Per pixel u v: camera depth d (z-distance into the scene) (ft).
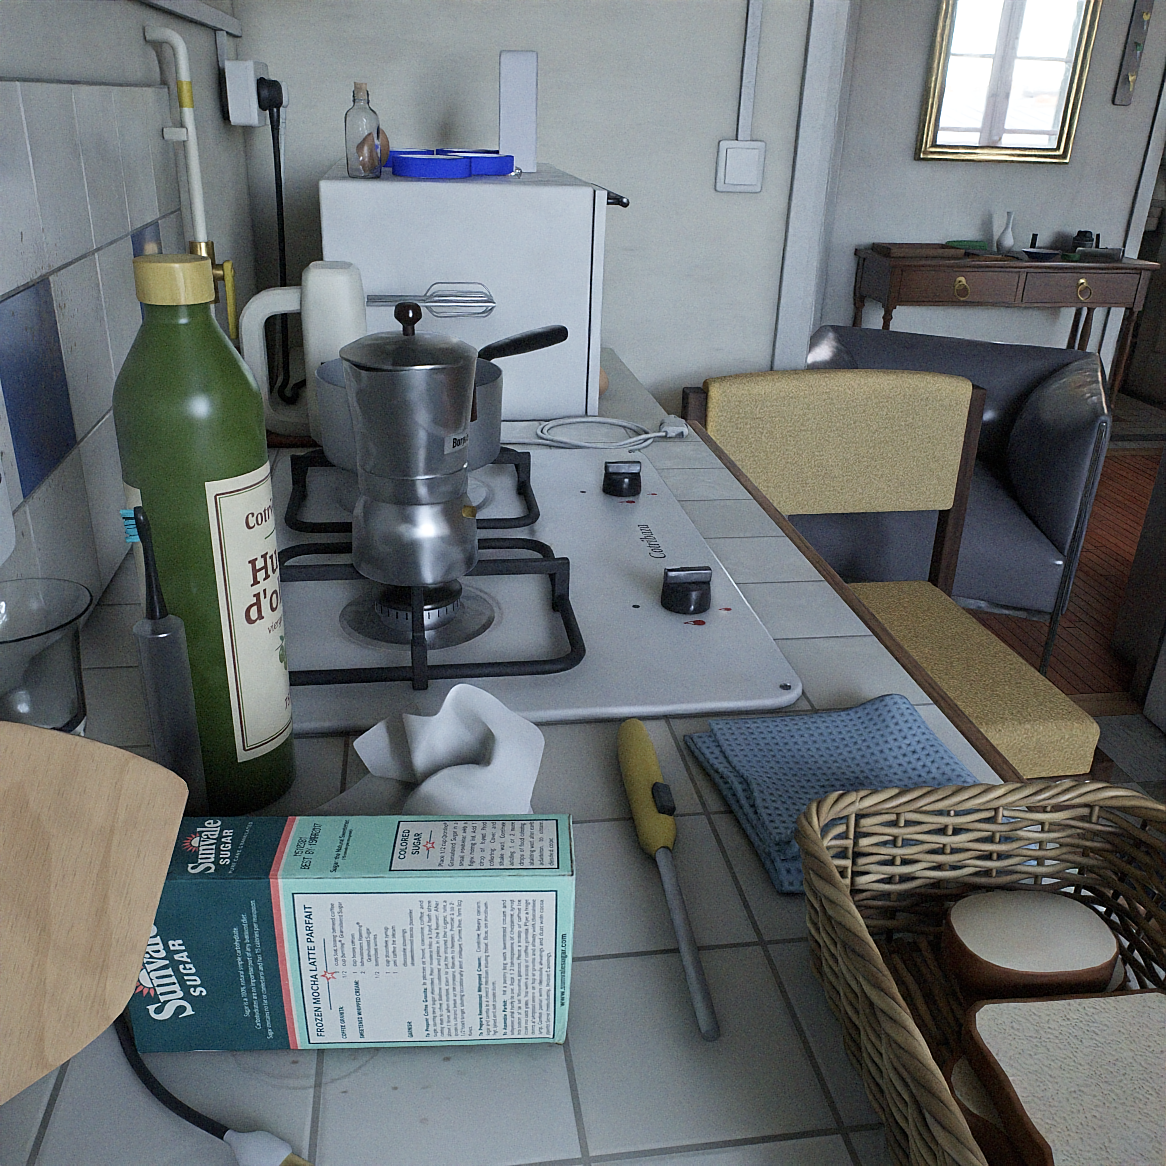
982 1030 1.288
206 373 1.569
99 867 0.653
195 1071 1.378
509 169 4.467
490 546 2.871
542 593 2.689
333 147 5.538
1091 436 6.724
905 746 2.051
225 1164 1.260
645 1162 1.281
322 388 3.026
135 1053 1.378
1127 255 12.982
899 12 11.488
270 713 1.823
